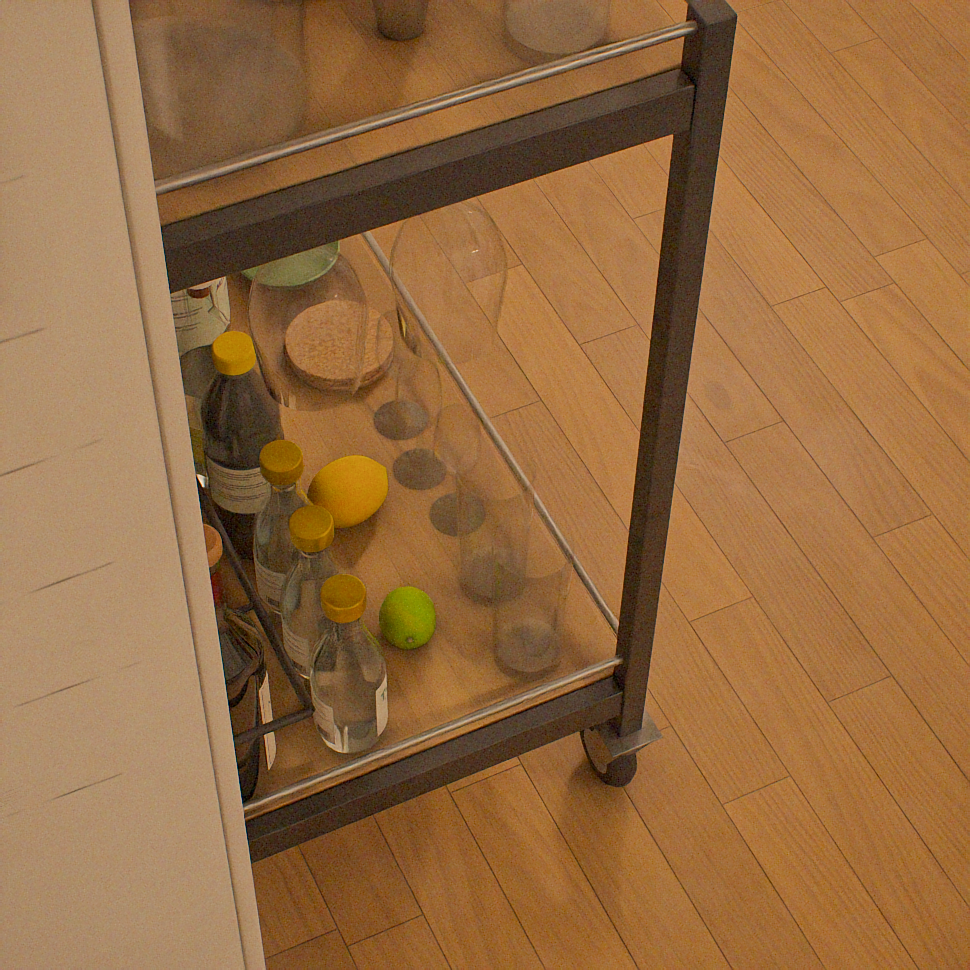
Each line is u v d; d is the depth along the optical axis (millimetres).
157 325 677
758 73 2461
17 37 565
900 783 1845
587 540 2013
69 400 675
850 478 2067
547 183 2334
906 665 1925
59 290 638
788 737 1874
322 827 1638
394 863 1786
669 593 1974
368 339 1919
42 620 749
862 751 1865
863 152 2375
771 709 1892
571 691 1701
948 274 2252
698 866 1789
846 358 2171
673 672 1916
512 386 2138
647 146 2376
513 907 1762
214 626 810
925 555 2007
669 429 1452
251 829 1612
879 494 2055
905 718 1888
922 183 2343
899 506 2046
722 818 1819
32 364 656
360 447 1860
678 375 1410
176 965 977
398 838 1802
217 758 877
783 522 2031
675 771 1849
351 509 1767
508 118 1193
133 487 719
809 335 2191
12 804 824
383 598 1754
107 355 668
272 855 1790
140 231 644
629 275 2243
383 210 1172
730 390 2140
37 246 622
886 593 1978
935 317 2210
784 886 1778
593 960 1732
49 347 654
